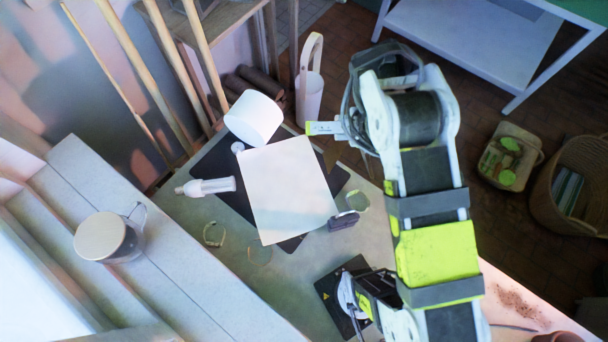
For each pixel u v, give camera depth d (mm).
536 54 1890
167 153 1673
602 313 1317
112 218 559
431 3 2062
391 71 340
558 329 703
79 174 726
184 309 611
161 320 592
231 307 614
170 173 1101
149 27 1091
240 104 789
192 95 962
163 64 1294
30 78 915
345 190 833
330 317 703
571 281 1556
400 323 318
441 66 2134
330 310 695
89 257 530
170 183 830
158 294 621
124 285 608
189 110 1612
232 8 1019
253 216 795
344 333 676
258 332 597
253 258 753
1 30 796
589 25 1357
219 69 1618
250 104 783
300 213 800
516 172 1777
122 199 702
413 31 1948
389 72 340
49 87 974
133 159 1481
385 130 281
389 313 367
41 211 659
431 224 283
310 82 1597
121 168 1450
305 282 733
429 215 283
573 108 2009
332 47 2185
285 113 1942
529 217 1692
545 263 1591
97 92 1120
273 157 866
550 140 1903
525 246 1625
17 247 575
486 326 279
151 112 1398
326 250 765
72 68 998
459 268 281
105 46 1045
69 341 339
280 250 763
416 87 304
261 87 1659
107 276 608
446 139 287
